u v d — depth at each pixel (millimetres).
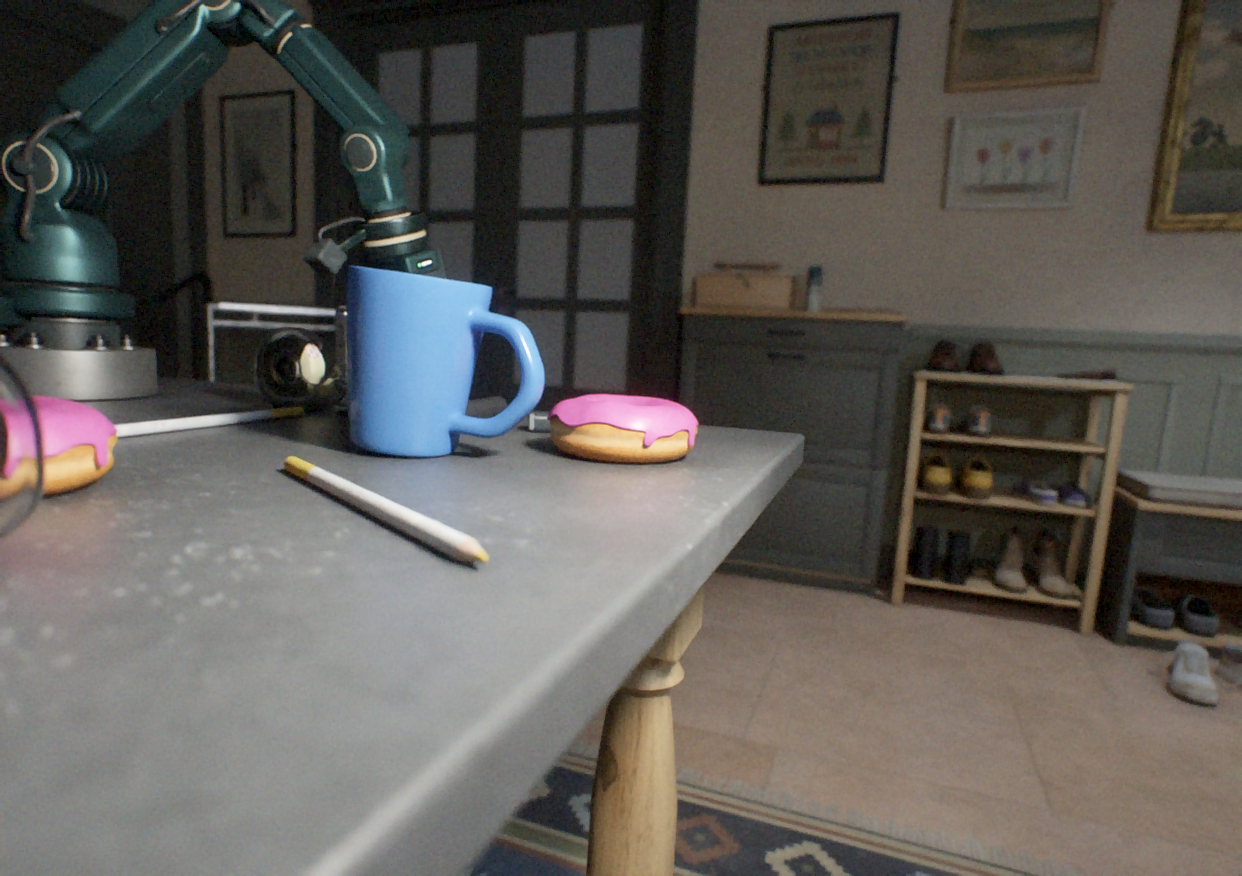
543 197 3304
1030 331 2541
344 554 254
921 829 1319
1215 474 2407
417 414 440
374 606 208
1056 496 2316
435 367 436
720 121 2859
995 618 2418
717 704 1756
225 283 3886
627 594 230
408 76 3485
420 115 3486
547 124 3236
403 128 714
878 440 2499
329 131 3507
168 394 761
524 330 435
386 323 423
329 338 3645
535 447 522
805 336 2548
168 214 3690
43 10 3067
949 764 1536
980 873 1206
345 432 550
